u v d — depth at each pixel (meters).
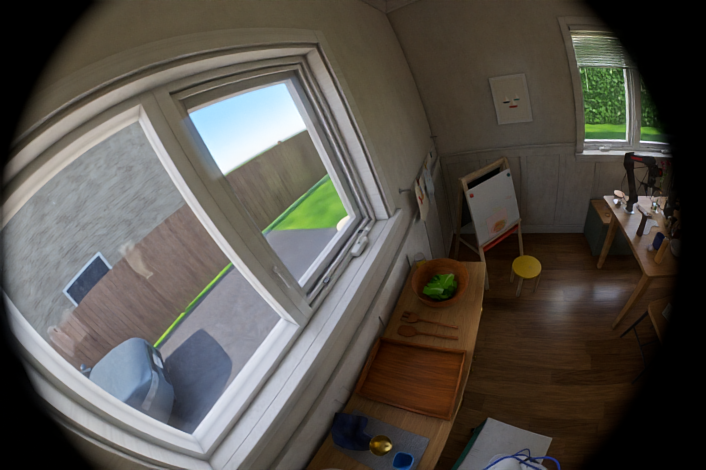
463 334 0.836
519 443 0.429
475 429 0.851
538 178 1.598
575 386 0.715
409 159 1.383
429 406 0.647
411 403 0.688
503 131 1.555
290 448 0.526
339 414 0.716
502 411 0.924
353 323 0.856
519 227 1.638
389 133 1.149
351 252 0.954
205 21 0.342
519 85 1.198
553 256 1.592
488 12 0.922
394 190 1.167
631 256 0.940
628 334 0.617
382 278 1.048
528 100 1.229
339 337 0.784
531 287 1.520
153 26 0.244
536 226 1.882
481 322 1.553
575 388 0.705
